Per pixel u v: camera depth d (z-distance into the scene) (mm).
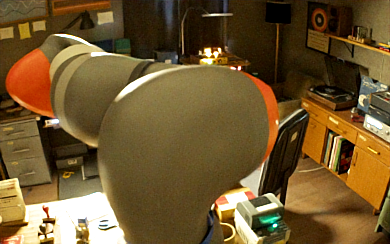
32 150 2637
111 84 392
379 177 2137
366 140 2245
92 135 409
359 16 2581
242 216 1044
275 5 3355
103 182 284
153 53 3294
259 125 303
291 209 2476
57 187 2781
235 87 298
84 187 2802
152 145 245
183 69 301
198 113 257
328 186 2728
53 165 3141
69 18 2896
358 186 2375
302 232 2213
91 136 412
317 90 2853
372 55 2536
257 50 3785
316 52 3293
